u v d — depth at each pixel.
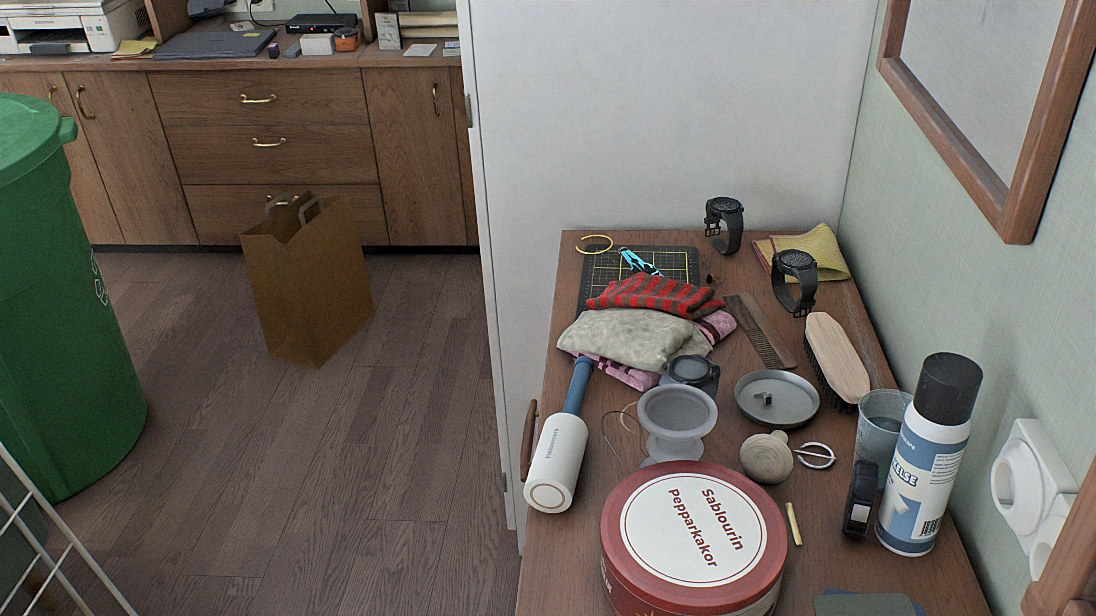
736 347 1.115
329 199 2.489
